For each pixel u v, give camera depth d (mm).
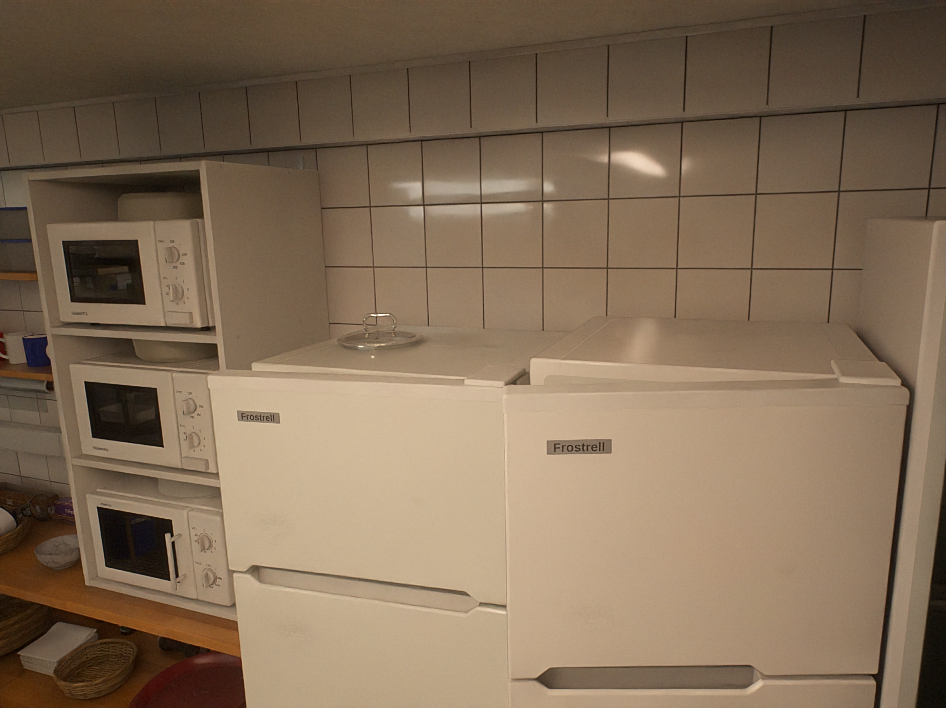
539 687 969
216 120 1815
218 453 1239
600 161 1546
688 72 1370
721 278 1499
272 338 1677
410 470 1142
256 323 1619
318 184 1820
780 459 886
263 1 1136
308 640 1280
